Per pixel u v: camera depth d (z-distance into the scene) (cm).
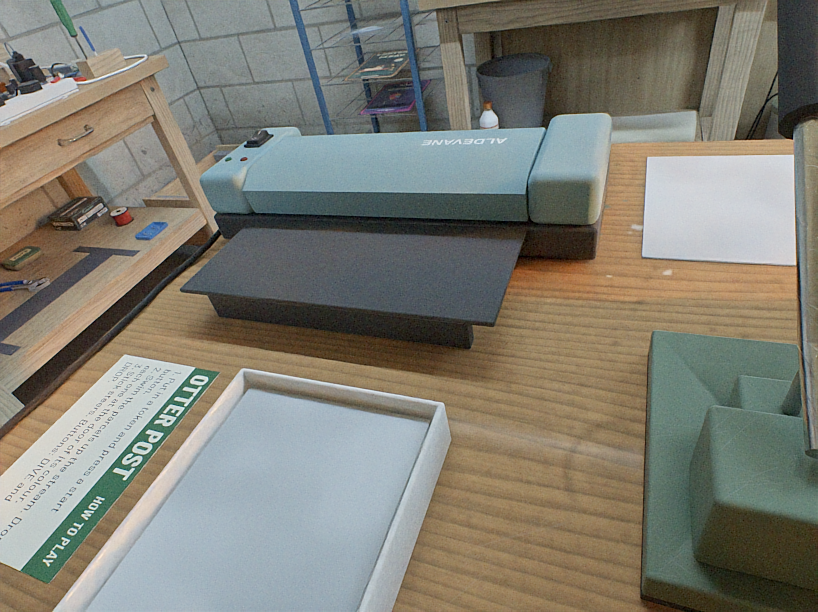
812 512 15.1
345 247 37.6
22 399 170.0
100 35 218.7
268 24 233.7
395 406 26.1
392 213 39.0
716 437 17.5
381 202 38.4
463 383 29.5
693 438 22.2
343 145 42.8
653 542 19.3
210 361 35.0
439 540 22.8
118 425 31.8
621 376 27.9
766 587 17.5
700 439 19.3
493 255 33.5
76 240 186.8
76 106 138.7
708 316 30.1
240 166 43.3
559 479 24.0
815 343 16.7
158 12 243.7
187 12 243.6
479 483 24.5
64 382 36.0
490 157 36.0
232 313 37.8
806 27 20.7
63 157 140.7
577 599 20.0
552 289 34.5
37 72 155.3
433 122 237.4
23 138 131.0
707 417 18.4
